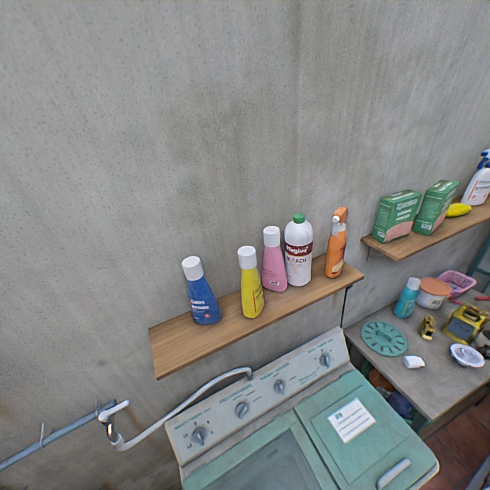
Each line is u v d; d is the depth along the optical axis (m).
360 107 0.672
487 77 0.832
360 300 1.230
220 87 0.501
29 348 0.595
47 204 0.470
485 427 1.514
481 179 0.995
